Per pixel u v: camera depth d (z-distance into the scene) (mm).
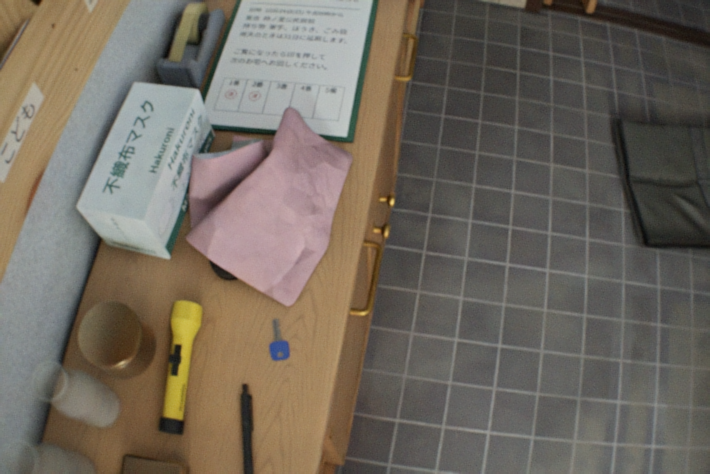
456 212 1734
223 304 733
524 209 1733
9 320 599
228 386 687
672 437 1414
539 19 2075
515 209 1734
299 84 873
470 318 1594
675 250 1658
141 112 737
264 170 716
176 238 772
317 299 733
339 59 892
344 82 872
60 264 700
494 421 1468
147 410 674
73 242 727
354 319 1072
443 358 1548
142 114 735
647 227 1645
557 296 1612
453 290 1631
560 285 1626
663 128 1801
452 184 1775
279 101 860
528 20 2073
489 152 1821
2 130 421
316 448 653
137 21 793
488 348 1555
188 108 736
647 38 2041
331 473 1352
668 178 1721
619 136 1810
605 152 1815
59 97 495
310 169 760
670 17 2099
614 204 1733
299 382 688
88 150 731
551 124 1866
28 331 639
